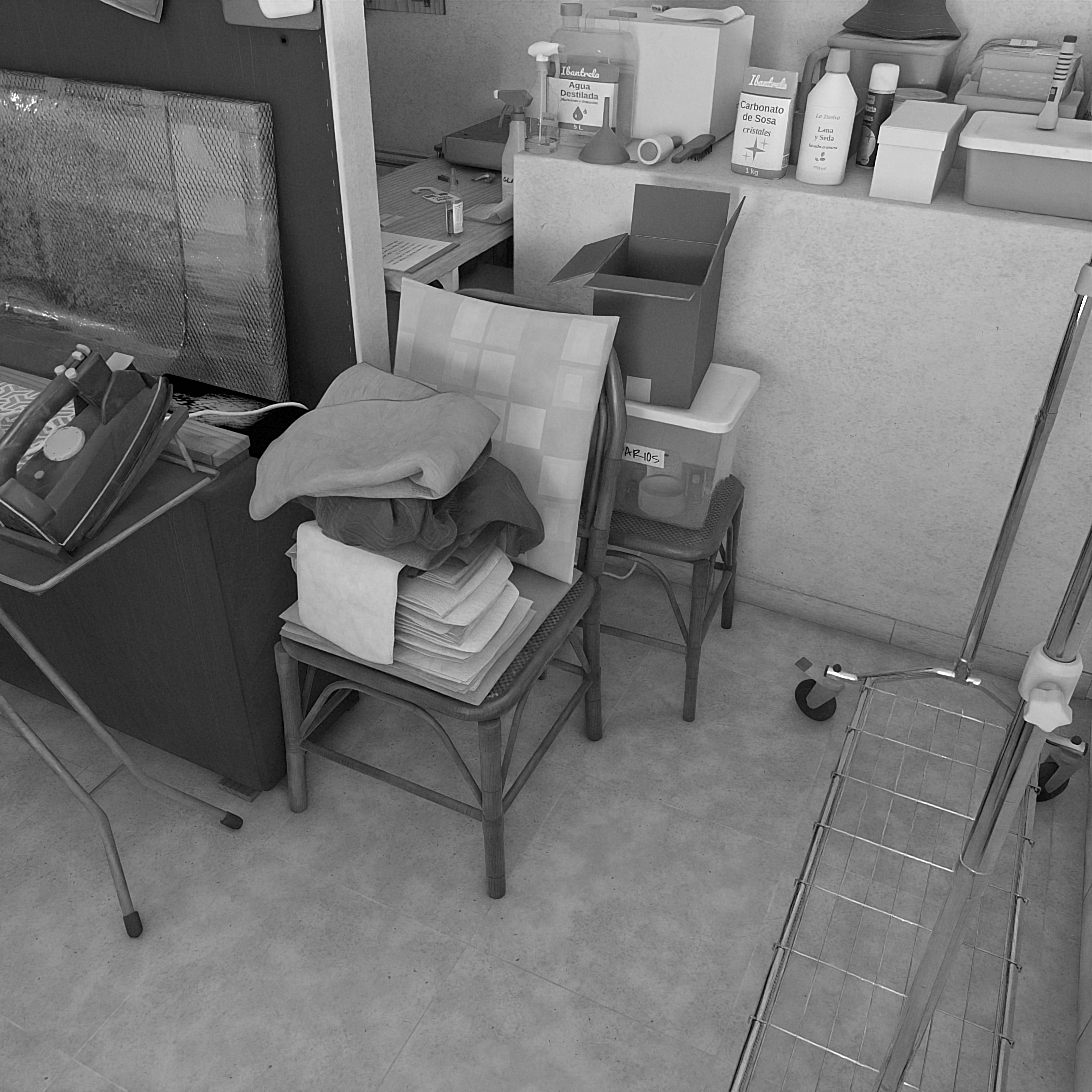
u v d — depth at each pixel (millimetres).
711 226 1979
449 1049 1602
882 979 1716
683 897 1846
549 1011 1658
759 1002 1495
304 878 1866
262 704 1897
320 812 1996
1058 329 1944
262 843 1931
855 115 2131
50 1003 1654
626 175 2168
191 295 2030
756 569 2533
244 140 1815
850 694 2310
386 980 1699
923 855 1935
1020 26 2610
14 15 1968
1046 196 1896
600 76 2201
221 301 2003
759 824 1991
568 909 1821
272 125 1832
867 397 2180
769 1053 1606
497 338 1749
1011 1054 1611
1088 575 720
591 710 2117
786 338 2194
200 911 1804
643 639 2170
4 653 2174
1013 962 1552
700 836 1963
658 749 2155
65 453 1310
